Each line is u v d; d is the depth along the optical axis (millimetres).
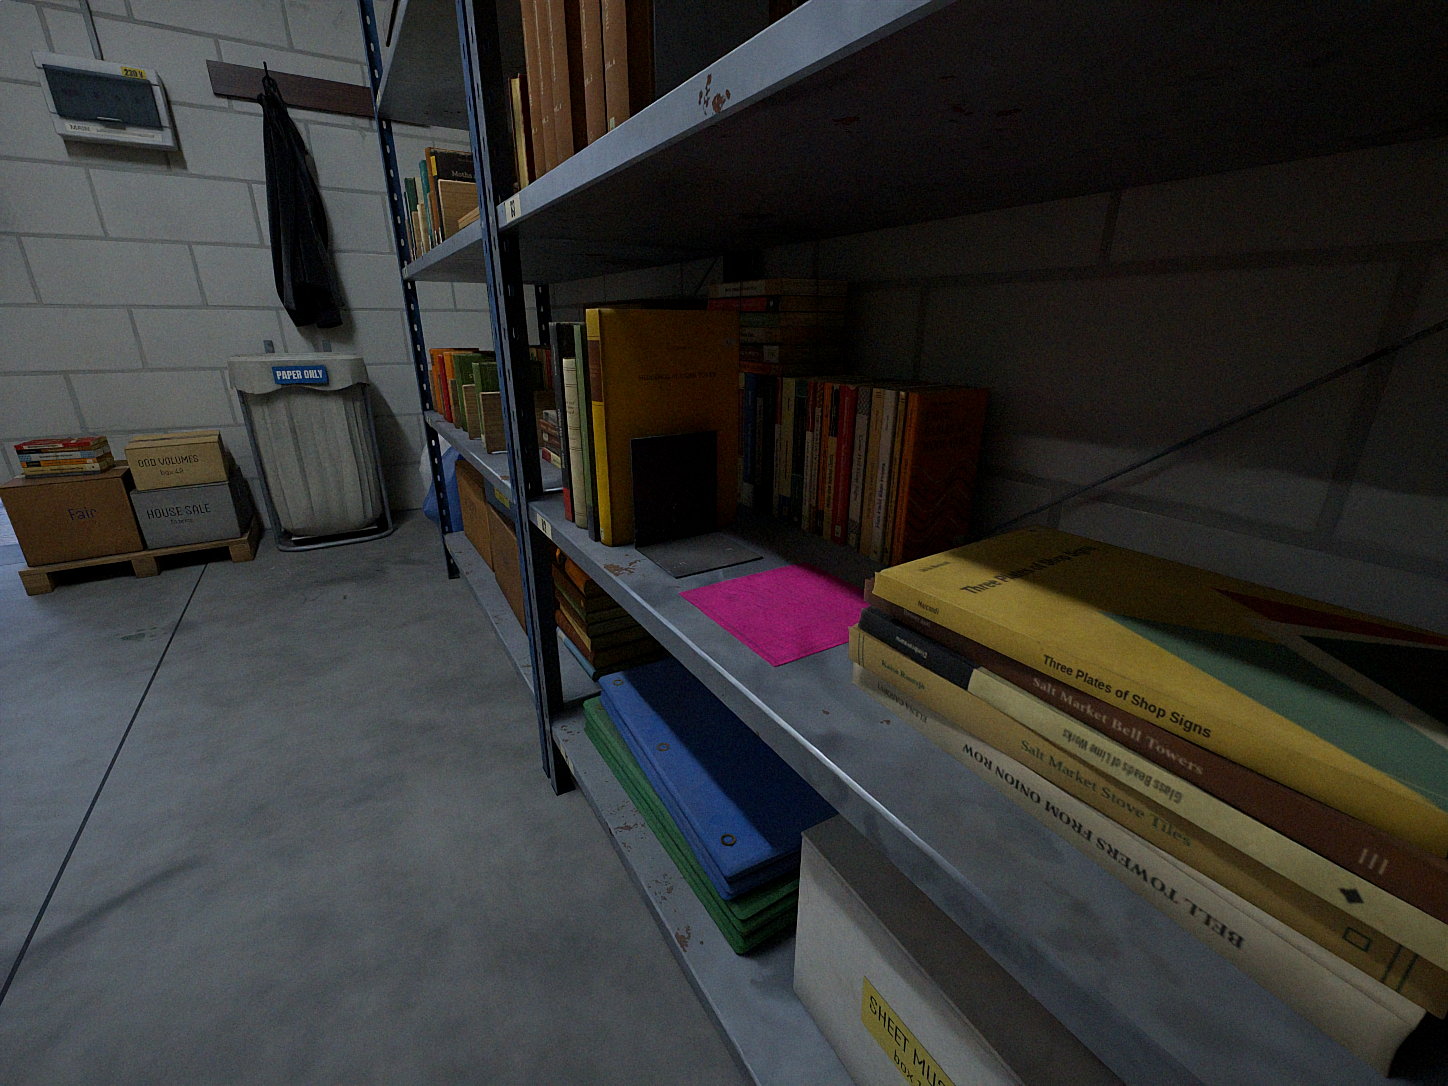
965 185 559
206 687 1508
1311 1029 248
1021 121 382
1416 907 222
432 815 1118
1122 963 273
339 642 1721
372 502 2526
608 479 748
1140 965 272
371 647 1695
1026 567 436
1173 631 346
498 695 1478
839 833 597
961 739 393
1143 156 461
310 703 1445
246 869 1007
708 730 912
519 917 927
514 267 898
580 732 1092
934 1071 477
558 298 2026
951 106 356
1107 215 609
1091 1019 263
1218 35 268
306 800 1152
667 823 829
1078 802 327
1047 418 694
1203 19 254
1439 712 274
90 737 1325
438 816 1116
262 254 2393
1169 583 410
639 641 1273
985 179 536
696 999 815
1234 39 272
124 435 2334
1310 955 249
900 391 662
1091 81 319
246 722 1376
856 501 750
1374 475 480
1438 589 462
